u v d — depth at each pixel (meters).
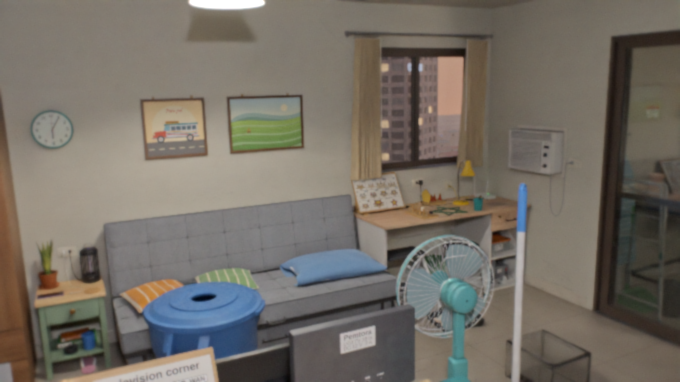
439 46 4.831
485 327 4.098
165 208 4.011
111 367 3.632
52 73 3.558
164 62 3.848
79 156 3.706
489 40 5.061
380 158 4.629
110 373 1.387
